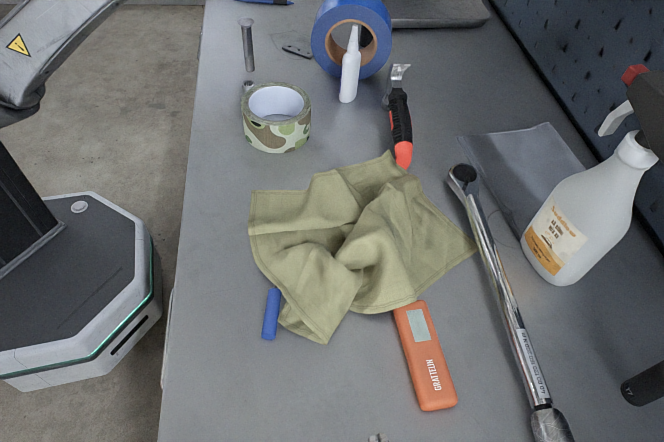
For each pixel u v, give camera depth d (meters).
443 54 0.835
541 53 0.787
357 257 0.501
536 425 0.411
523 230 0.572
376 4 0.682
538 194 0.619
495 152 0.667
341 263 0.495
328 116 0.701
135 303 1.237
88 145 1.878
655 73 0.381
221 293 0.498
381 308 0.480
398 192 0.552
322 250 0.497
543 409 0.415
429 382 0.432
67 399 1.257
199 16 2.579
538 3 0.787
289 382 0.443
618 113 0.414
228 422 0.417
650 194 0.575
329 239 0.551
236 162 0.626
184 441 0.404
